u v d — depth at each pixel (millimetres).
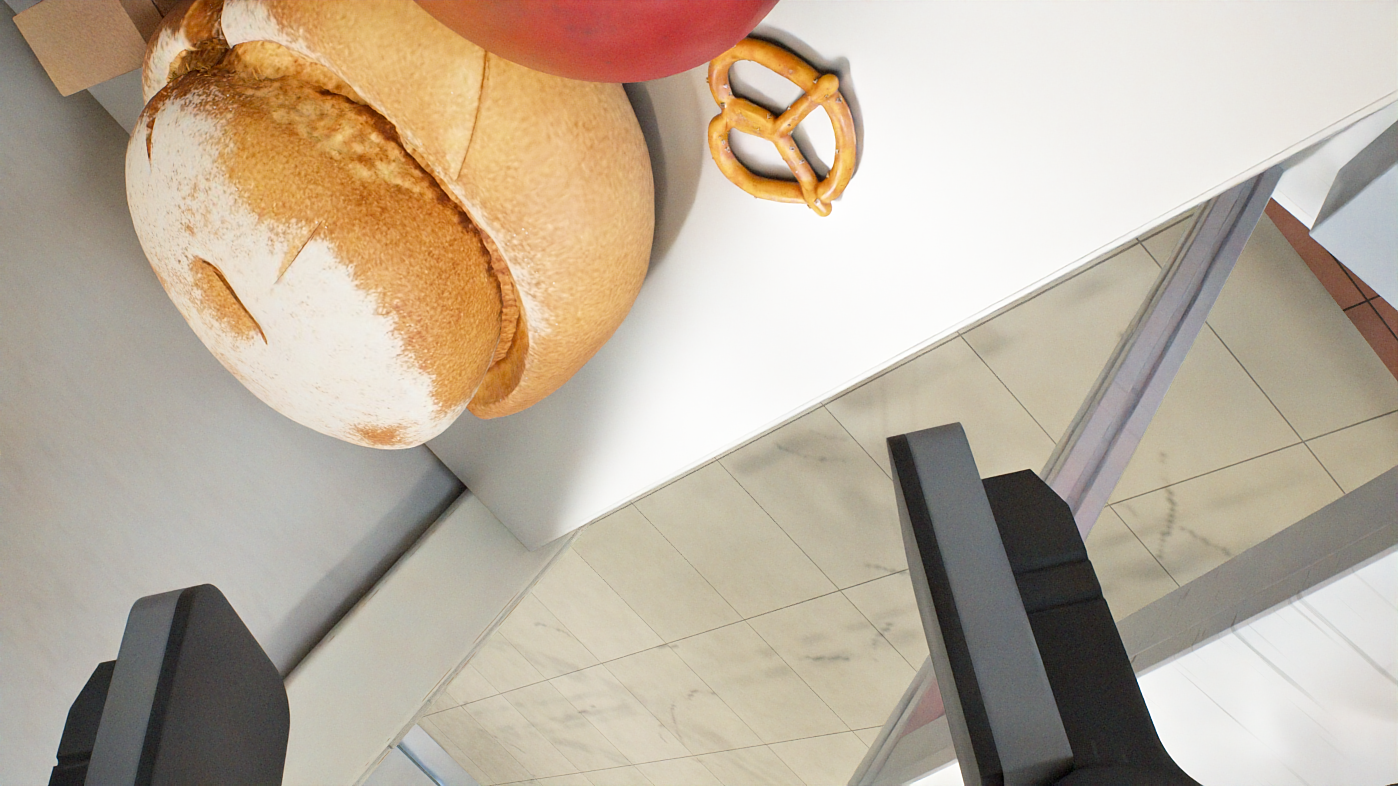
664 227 448
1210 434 1562
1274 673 467
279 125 398
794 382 462
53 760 550
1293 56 286
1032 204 355
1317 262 1333
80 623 573
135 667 118
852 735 2542
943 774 649
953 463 114
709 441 515
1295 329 1400
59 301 610
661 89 407
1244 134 306
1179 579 1751
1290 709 475
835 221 401
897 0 337
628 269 422
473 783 4151
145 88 474
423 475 675
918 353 1762
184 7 442
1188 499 1650
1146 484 1676
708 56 299
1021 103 336
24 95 630
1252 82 296
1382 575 410
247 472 631
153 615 122
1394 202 978
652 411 524
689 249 448
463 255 415
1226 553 1671
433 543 647
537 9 277
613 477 574
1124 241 345
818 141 384
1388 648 428
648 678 2899
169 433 618
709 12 278
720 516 2303
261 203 394
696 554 2433
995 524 108
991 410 1752
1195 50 299
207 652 123
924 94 352
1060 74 324
